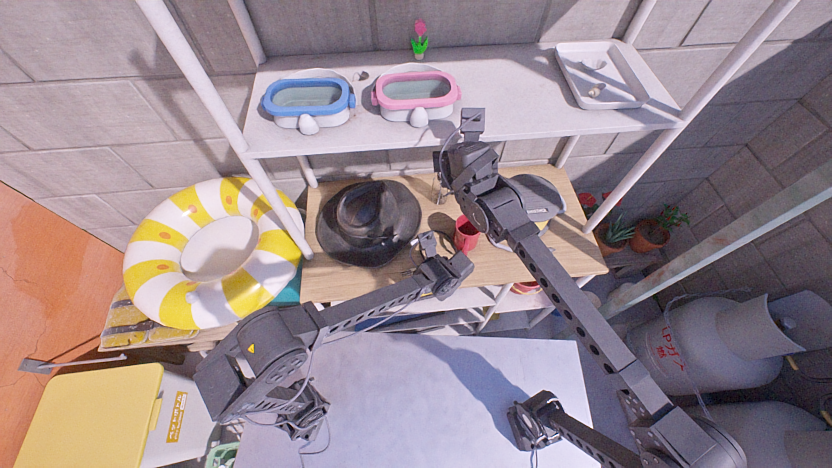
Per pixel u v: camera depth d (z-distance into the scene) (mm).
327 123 646
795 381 1172
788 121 1123
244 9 666
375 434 850
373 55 779
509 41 809
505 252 1036
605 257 1661
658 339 1317
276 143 631
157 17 413
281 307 1322
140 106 851
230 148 1001
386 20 736
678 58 904
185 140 963
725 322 1091
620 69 754
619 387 420
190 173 1072
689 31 842
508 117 676
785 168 1144
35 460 963
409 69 743
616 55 770
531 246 494
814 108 1053
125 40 714
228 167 1068
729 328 1074
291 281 1107
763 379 1081
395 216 1036
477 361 943
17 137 894
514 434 842
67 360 1165
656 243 1579
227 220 1108
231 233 1083
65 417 1019
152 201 1169
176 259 961
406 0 706
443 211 1112
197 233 1081
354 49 784
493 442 844
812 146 1066
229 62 778
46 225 1136
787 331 1088
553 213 971
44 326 1101
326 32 744
